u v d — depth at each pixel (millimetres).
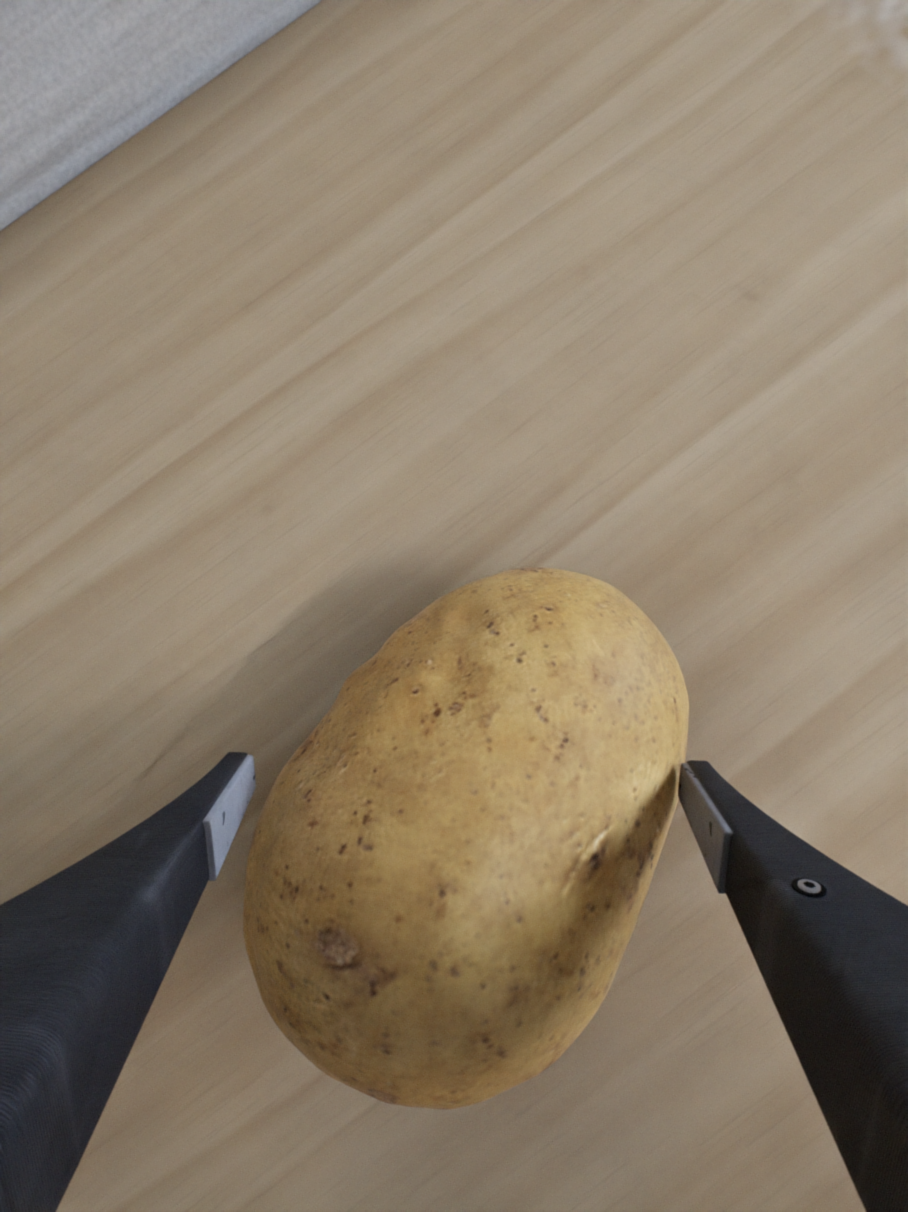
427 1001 114
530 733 125
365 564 209
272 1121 178
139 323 240
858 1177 77
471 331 222
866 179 215
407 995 114
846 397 200
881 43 225
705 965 172
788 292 210
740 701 185
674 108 231
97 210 255
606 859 125
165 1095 183
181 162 254
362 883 118
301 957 120
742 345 208
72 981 82
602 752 127
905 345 201
